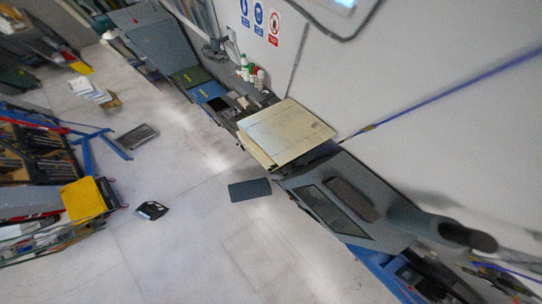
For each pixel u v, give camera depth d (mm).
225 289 1723
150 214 1878
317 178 837
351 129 778
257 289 1722
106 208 1751
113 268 1804
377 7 375
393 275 1213
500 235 574
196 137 2493
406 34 377
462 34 314
